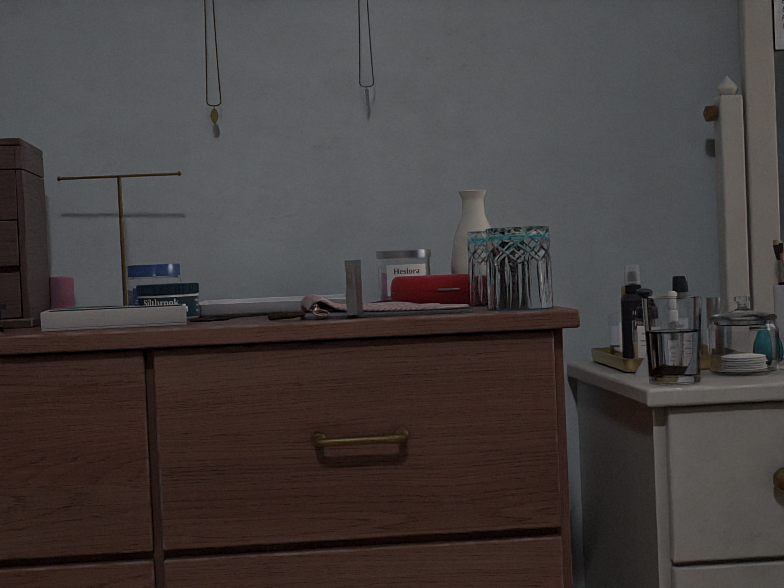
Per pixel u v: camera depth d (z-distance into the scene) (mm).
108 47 2053
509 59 2103
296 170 2081
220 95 2033
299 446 1612
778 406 1679
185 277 2071
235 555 1612
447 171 2099
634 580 1810
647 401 1652
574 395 2124
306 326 1595
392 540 1642
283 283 2083
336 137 2084
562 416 1655
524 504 1636
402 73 2090
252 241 2078
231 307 1849
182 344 1584
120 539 1598
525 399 1633
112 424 1594
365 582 1623
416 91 2092
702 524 1675
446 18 2093
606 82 2116
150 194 2064
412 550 1626
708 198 2133
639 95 2121
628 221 2124
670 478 1672
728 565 1680
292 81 2077
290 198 2081
